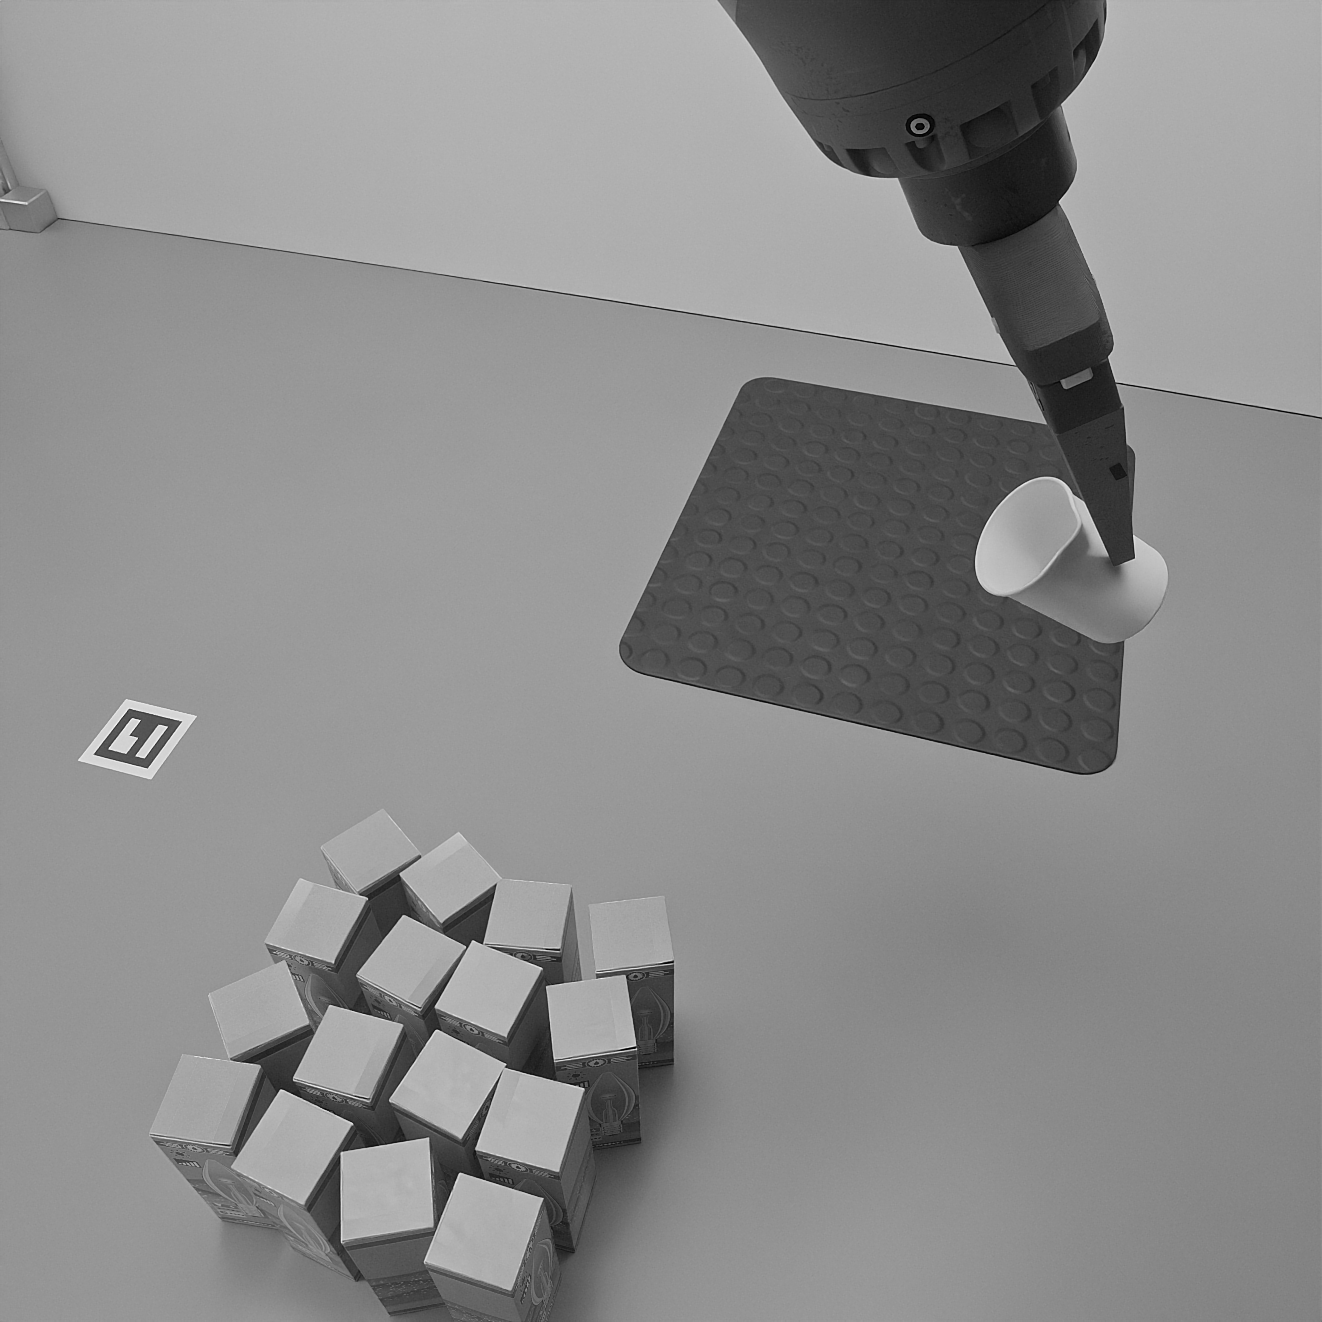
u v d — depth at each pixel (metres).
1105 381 0.394
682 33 0.965
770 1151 0.593
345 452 1.001
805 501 0.946
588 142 1.058
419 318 1.150
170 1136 0.492
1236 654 0.829
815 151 1.001
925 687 0.807
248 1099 0.504
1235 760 0.763
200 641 0.847
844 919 0.686
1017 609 0.859
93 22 1.122
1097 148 0.928
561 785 0.755
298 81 1.102
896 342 1.104
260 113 1.139
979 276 0.390
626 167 1.064
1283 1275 0.548
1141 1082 0.615
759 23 0.329
